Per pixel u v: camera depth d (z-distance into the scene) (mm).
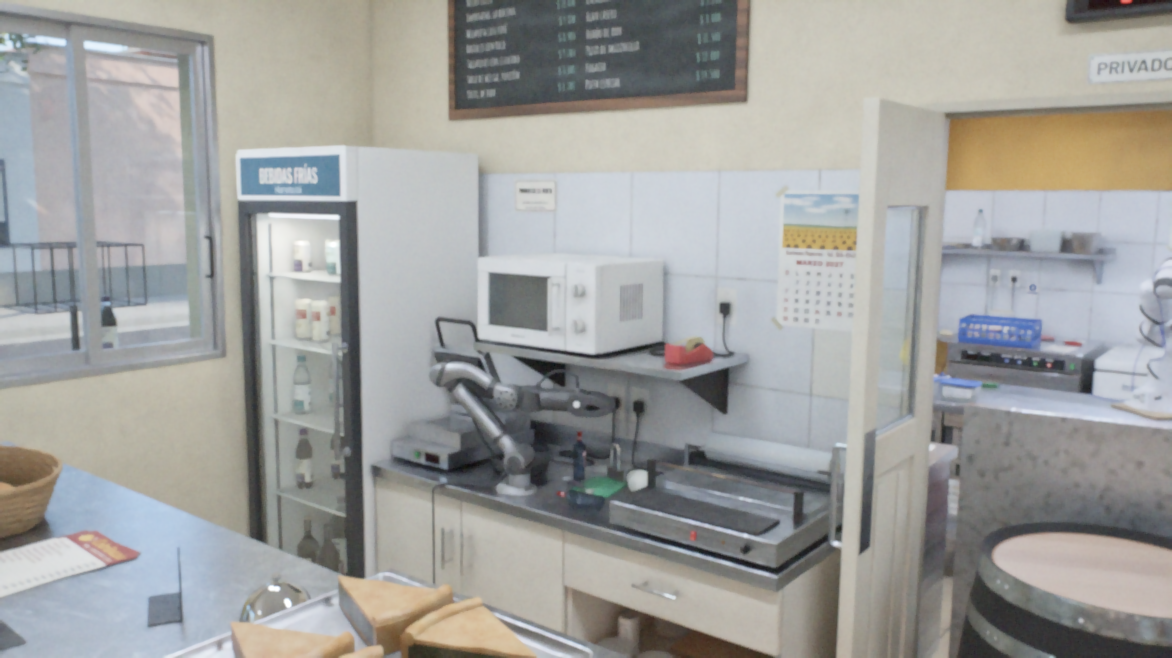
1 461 1523
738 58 2801
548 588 2721
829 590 2495
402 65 3726
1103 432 2635
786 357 2810
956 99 2444
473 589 2919
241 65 3386
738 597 2326
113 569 1232
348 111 3773
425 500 3018
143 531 1372
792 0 2695
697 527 2380
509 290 2965
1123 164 8284
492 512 2834
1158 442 2566
